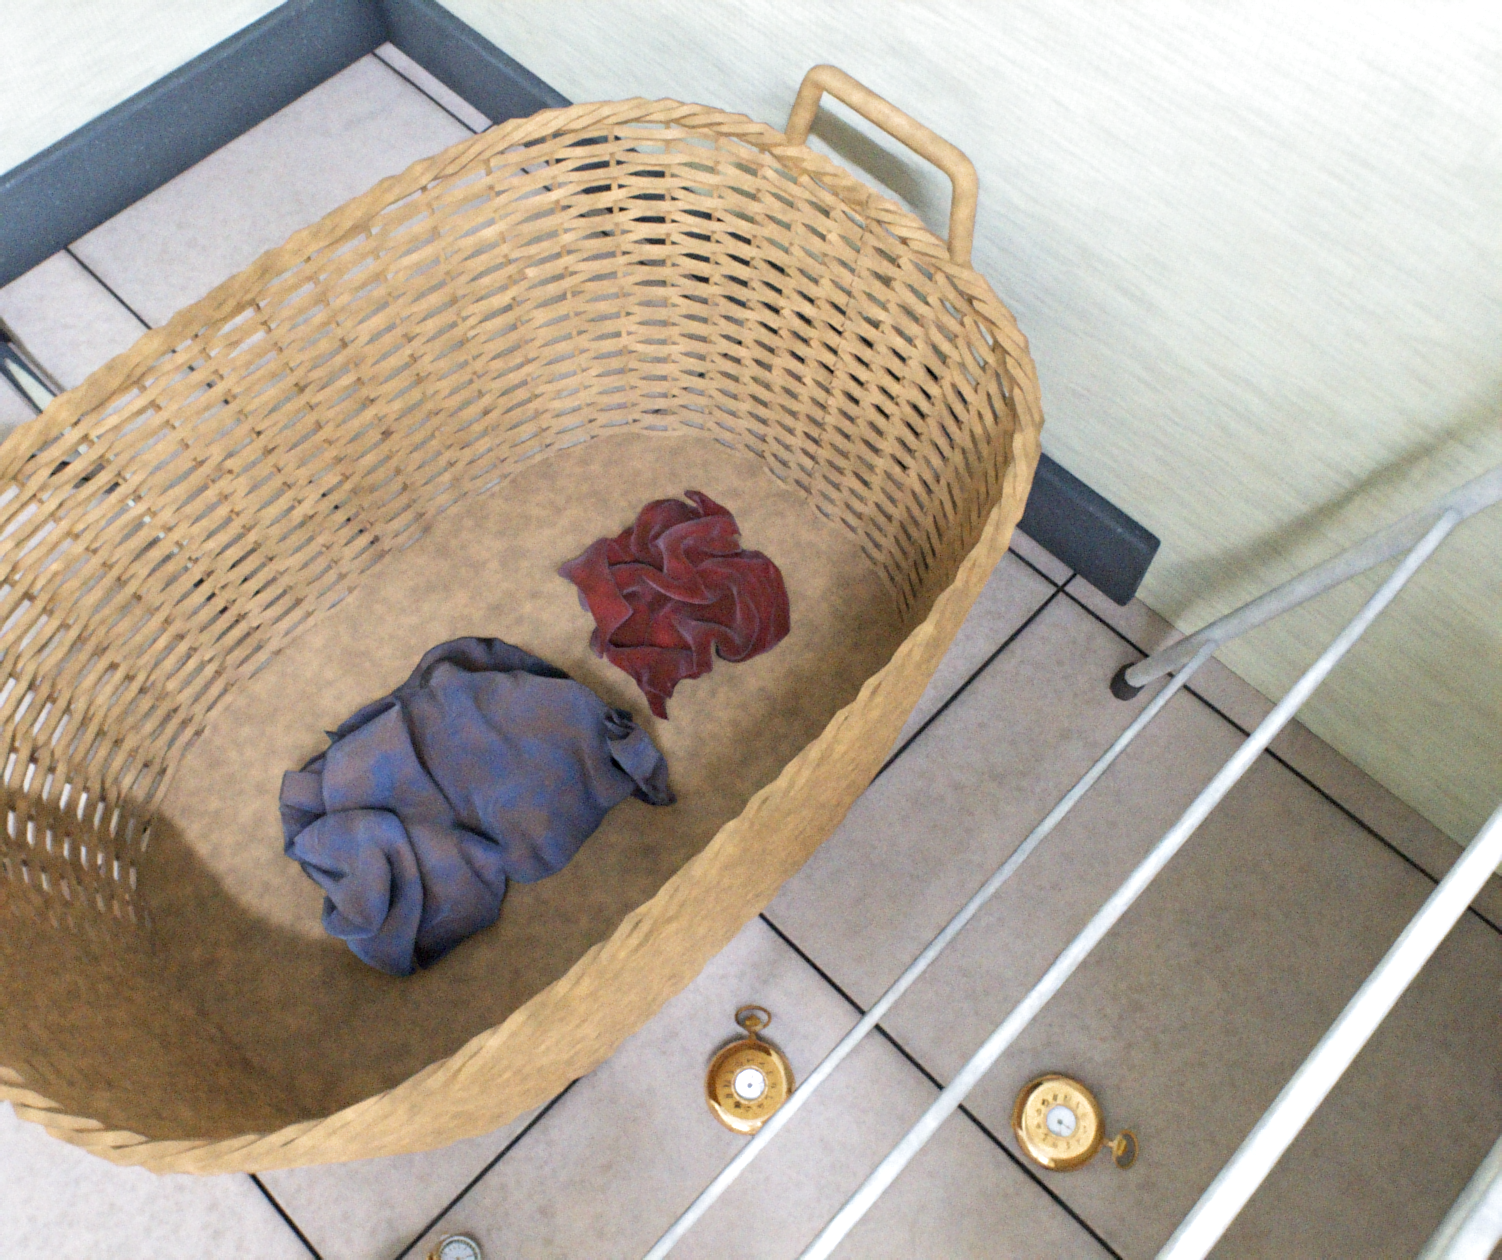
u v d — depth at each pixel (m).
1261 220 0.643
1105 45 0.641
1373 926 0.827
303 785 0.802
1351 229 0.610
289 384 0.769
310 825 0.785
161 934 0.815
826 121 0.831
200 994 0.799
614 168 0.797
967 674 0.903
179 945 0.812
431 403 0.861
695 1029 0.800
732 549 0.919
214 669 0.850
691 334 1.030
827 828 0.812
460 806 0.805
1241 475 0.770
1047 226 0.751
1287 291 0.659
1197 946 0.821
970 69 0.715
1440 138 0.551
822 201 0.766
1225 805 0.862
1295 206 0.623
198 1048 0.731
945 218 0.810
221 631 0.844
